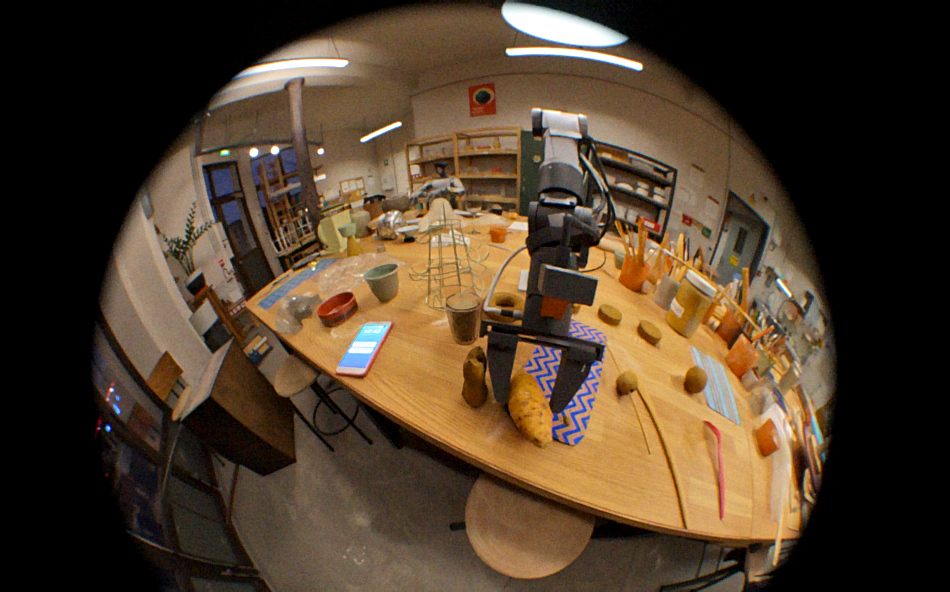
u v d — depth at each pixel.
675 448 0.220
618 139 0.975
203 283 1.062
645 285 0.568
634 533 0.420
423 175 2.514
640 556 0.562
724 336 0.376
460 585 0.633
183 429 0.380
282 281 0.842
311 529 0.756
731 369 0.296
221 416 0.540
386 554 0.723
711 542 0.144
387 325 0.425
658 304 0.486
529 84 0.803
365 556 0.706
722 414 0.228
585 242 0.173
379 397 0.322
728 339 0.364
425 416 0.298
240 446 0.687
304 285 0.710
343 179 3.365
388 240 0.974
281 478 0.922
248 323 2.176
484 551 0.355
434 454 1.056
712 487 0.155
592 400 0.291
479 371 0.251
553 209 0.169
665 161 0.806
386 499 0.903
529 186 1.799
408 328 0.430
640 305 0.481
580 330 0.396
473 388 0.278
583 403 0.289
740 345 0.252
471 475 0.977
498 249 0.735
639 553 0.576
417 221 1.304
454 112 1.485
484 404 0.306
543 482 0.229
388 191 4.514
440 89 1.142
